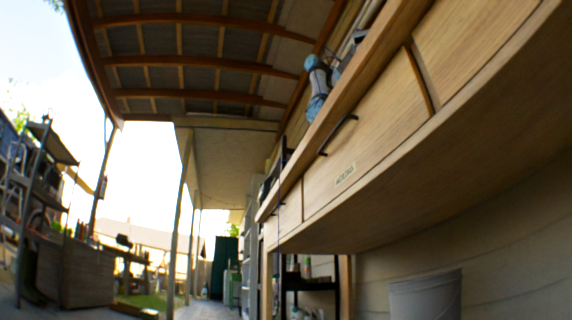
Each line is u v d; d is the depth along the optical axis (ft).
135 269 20.416
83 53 5.187
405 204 1.814
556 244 0.883
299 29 7.734
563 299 0.620
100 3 4.760
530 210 1.297
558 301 0.680
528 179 1.370
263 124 12.073
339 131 1.871
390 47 1.183
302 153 2.263
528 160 1.090
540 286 0.970
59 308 2.961
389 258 3.628
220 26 7.371
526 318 1.036
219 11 6.906
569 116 0.538
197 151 12.895
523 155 1.032
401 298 1.837
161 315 7.924
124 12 5.625
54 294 3.189
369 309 3.843
